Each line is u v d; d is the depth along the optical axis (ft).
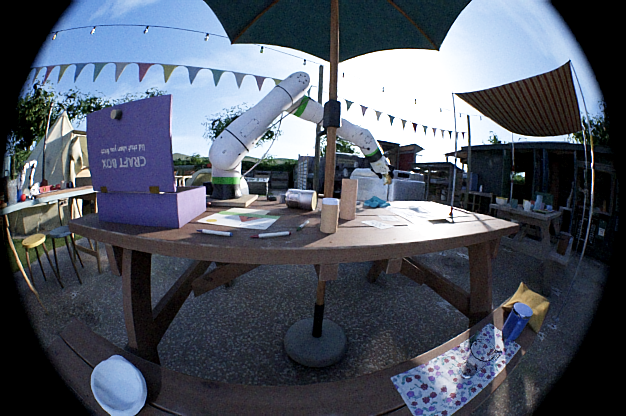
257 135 2.039
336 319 3.326
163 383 0.578
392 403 0.661
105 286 2.456
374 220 1.930
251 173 34.412
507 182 9.497
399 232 1.514
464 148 14.074
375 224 1.764
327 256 1.167
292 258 1.132
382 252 1.231
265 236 1.261
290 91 2.065
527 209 3.085
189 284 2.296
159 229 1.149
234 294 3.871
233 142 1.872
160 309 1.456
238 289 4.098
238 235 1.260
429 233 1.476
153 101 0.886
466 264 5.246
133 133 0.919
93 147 0.812
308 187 21.395
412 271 2.683
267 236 1.268
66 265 2.013
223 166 1.925
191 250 1.023
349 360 2.266
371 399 0.733
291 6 2.858
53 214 3.024
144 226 1.148
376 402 0.699
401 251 1.260
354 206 1.932
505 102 3.602
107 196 1.019
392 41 3.474
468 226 1.694
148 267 1.269
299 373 2.007
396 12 2.586
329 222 1.433
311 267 5.615
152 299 2.873
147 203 1.147
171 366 1.531
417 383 0.778
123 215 1.090
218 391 0.709
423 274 2.746
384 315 3.364
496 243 1.564
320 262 1.165
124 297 0.904
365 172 6.515
